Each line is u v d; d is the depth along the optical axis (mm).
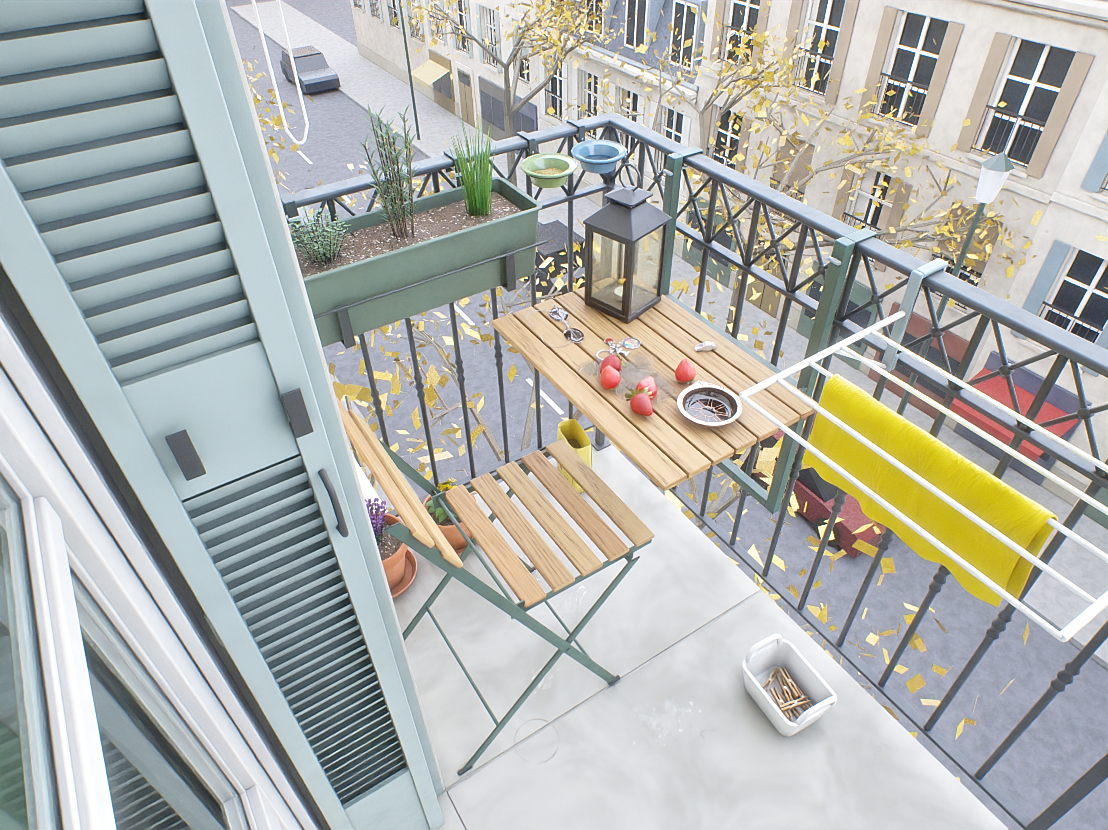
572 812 1486
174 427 660
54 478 573
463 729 1618
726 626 1798
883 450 984
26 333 608
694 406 1296
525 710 1648
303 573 853
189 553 741
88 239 542
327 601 923
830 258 1189
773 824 1462
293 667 959
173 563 820
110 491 675
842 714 1627
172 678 742
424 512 1160
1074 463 1018
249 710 996
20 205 499
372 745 1172
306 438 740
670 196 1481
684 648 1755
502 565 1397
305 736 1046
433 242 1312
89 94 494
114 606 653
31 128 483
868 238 1186
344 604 945
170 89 531
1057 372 997
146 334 600
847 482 1067
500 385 1898
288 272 699
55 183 513
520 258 1456
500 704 1660
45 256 524
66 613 484
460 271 1394
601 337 1462
